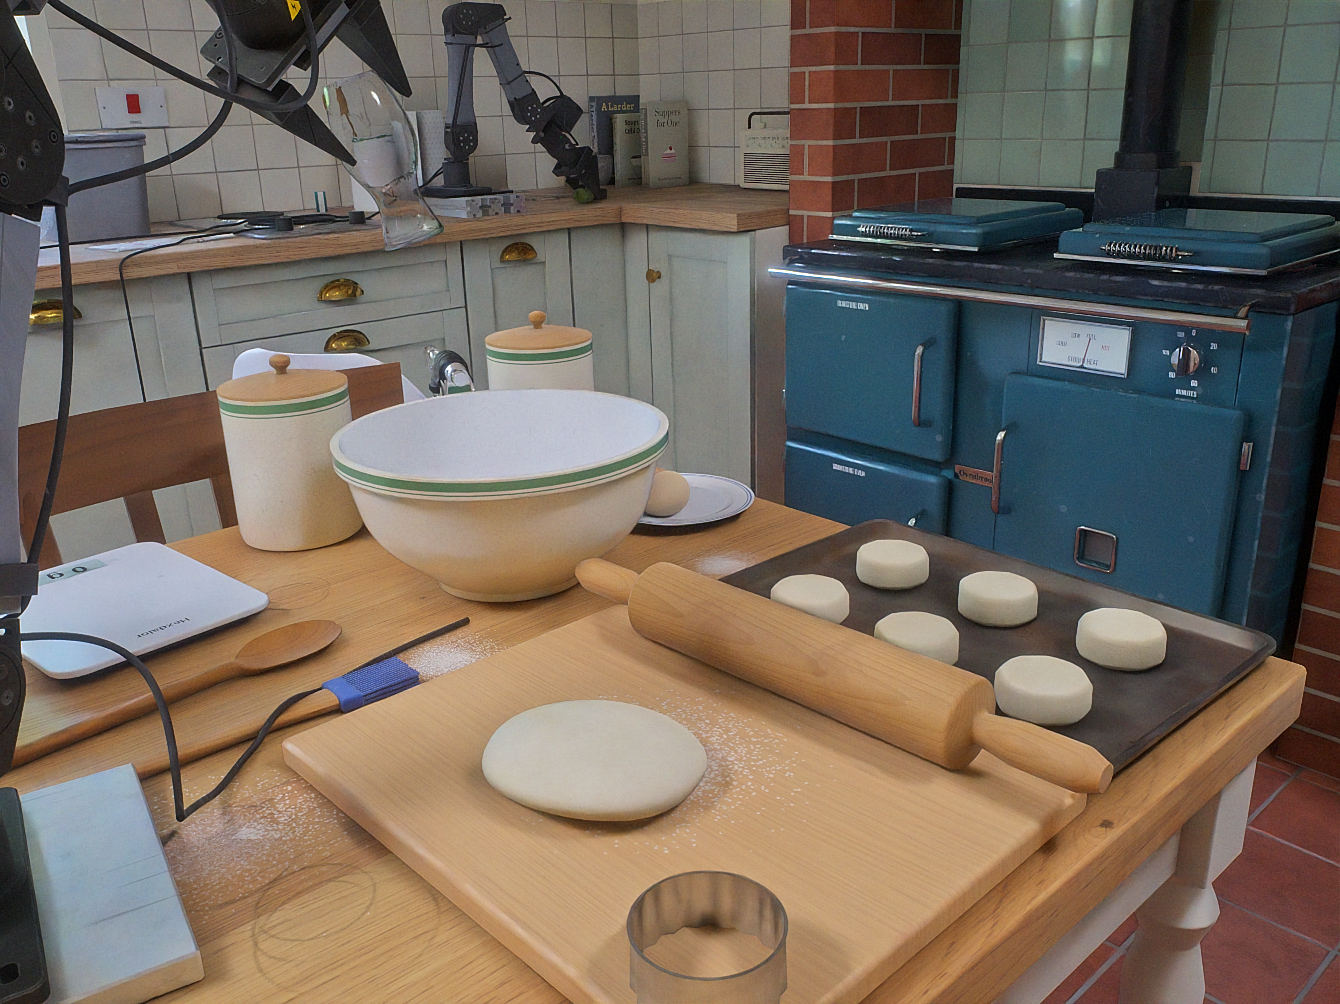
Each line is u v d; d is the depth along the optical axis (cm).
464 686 76.7
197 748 72.1
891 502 229.2
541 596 94.6
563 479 84.2
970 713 63.9
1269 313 171.6
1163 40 218.9
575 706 67.1
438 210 262.2
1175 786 67.0
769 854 58.8
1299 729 200.9
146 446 113.4
